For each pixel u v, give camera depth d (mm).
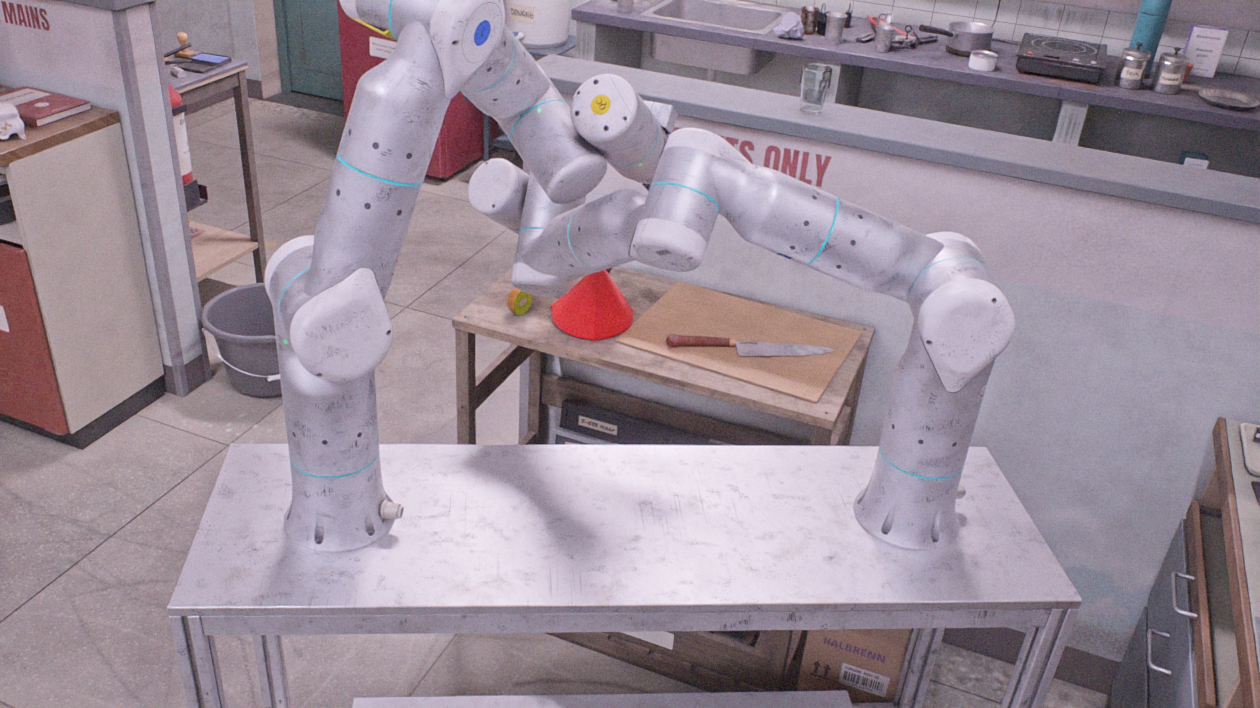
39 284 2657
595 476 1705
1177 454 2068
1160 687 1873
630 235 1492
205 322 3079
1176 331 1965
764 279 2250
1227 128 3850
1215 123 3359
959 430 1509
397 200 1258
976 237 2034
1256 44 3689
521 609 1456
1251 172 3883
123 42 2649
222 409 3137
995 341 1416
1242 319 1911
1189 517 1991
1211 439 2029
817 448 1804
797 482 1720
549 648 2408
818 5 4210
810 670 2204
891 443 1561
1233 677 1650
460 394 2216
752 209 1450
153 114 2797
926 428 1508
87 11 2652
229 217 4278
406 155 1235
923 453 1528
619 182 2282
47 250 2655
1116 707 2178
